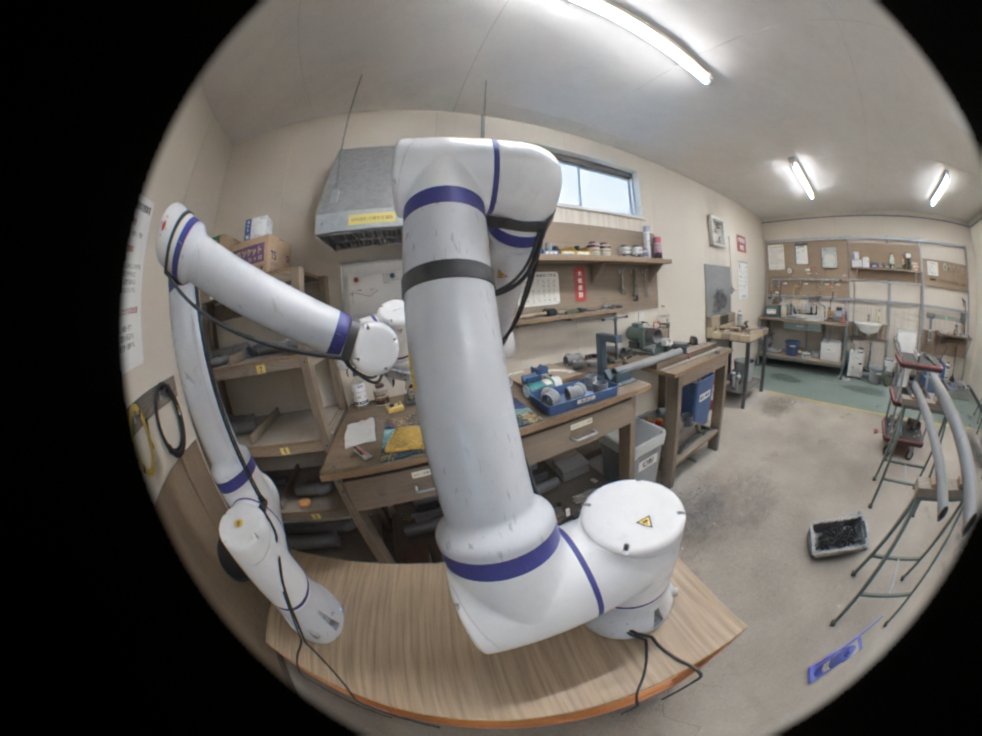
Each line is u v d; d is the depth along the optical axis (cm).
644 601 29.0
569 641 29.3
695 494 149.7
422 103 110.2
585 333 194.7
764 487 137.6
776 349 381.9
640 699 27.4
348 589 30.0
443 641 25.8
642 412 237.8
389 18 41.3
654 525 30.9
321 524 89.9
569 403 106.7
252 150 56.0
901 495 58.7
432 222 27.6
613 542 28.9
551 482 142.7
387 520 118.9
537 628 20.3
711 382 233.6
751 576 78.0
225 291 18.8
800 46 45.6
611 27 71.7
